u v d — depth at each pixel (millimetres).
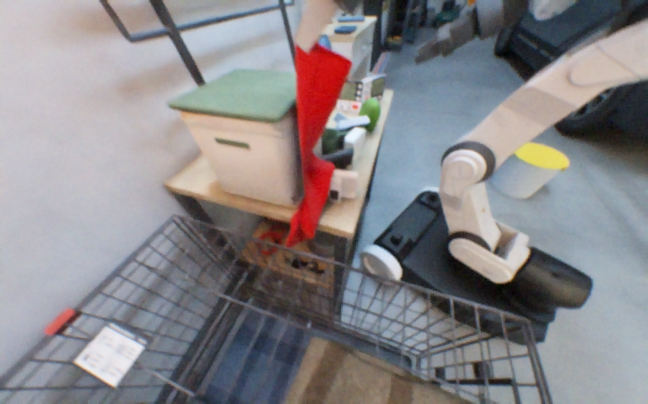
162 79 461
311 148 345
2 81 277
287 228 943
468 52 3700
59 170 344
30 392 369
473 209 686
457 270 830
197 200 624
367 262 985
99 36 353
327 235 902
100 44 357
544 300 658
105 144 392
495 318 711
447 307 803
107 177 406
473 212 692
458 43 493
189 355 683
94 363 315
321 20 245
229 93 341
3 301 318
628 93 1338
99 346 330
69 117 341
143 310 538
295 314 875
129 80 405
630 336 801
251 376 740
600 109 1468
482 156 560
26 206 319
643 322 830
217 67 588
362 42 1075
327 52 272
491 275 720
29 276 338
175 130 514
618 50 327
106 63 369
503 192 1333
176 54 477
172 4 447
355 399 263
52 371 391
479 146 562
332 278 778
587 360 757
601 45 340
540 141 1722
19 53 284
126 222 455
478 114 2086
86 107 357
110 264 444
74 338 381
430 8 5229
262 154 342
